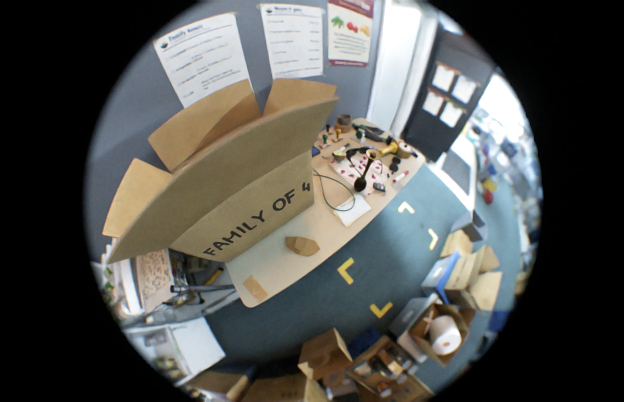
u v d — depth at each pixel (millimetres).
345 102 728
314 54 381
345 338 724
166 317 507
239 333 731
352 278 1001
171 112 240
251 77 349
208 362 357
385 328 724
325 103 132
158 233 111
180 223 150
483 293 310
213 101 278
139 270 223
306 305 903
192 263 565
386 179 546
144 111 154
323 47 364
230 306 867
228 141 98
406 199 1363
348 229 444
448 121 994
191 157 330
